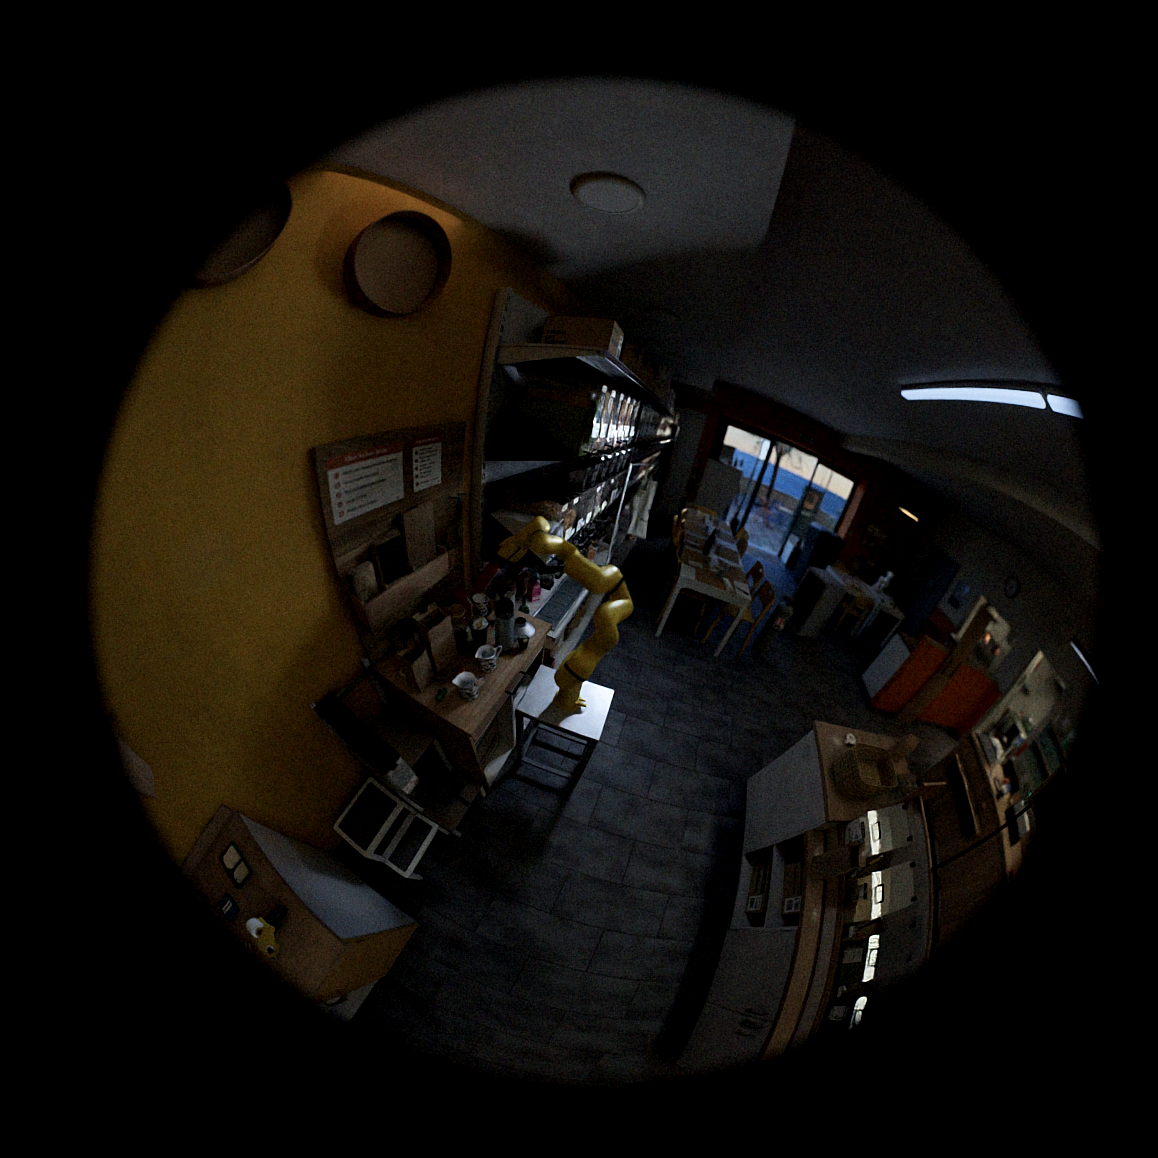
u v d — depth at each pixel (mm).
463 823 1170
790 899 615
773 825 1059
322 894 269
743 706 2279
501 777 1480
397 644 1099
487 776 1378
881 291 418
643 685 2337
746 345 2128
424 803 776
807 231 353
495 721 1401
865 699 2457
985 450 709
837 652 3211
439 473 1040
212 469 223
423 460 928
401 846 810
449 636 1053
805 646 3203
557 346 894
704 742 1936
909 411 1348
